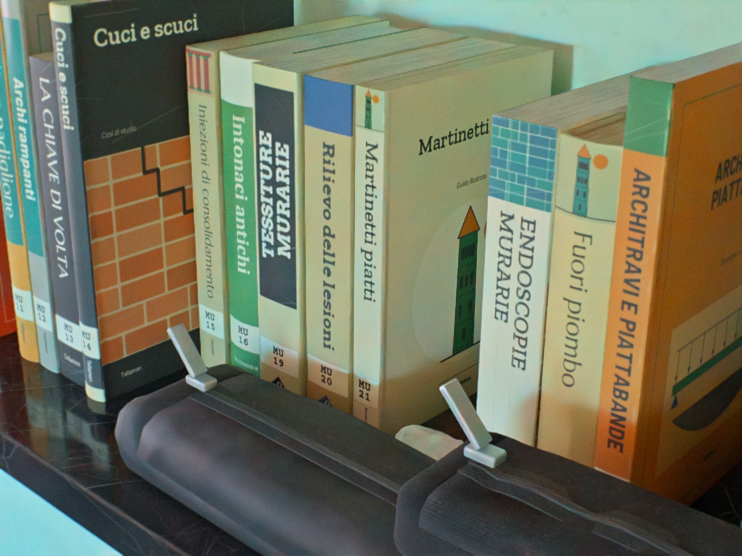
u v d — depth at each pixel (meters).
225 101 0.641
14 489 1.421
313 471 0.535
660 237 0.476
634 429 0.511
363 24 0.719
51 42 0.646
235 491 0.534
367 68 0.604
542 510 0.441
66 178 0.636
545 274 0.520
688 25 0.630
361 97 0.567
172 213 0.682
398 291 0.610
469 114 0.614
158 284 0.689
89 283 0.651
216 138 0.655
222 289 0.693
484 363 0.561
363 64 0.613
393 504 0.511
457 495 0.451
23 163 0.668
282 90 0.597
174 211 0.682
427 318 0.638
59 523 1.360
